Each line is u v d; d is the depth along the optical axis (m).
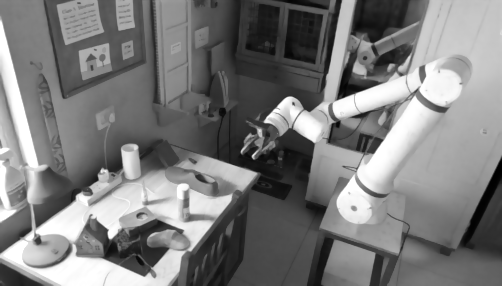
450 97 1.244
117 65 1.798
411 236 2.499
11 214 1.506
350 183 1.632
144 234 1.539
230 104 2.791
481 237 2.482
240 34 2.607
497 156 2.059
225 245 1.648
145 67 2.009
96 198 1.688
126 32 1.792
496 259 2.521
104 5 1.626
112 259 1.421
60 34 1.468
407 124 1.377
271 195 2.889
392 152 1.448
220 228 1.408
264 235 2.539
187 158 2.022
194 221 1.629
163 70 2.068
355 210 1.615
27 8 1.330
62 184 1.205
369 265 2.063
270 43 2.550
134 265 1.406
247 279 2.229
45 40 1.429
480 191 2.181
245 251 2.409
